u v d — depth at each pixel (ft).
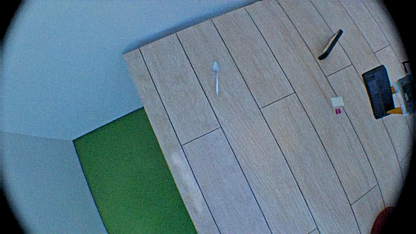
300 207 2.155
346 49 2.574
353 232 2.086
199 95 2.403
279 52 2.536
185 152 2.265
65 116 3.567
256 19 2.632
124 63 2.951
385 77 1.350
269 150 2.282
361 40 2.616
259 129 2.330
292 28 2.617
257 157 2.265
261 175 2.225
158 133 2.304
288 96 2.417
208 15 2.789
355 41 2.608
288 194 2.184
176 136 2.300
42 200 3.082
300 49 2.553
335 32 2.626
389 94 1.417
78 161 4.805
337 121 2.363
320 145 2.301
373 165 2.254
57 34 1.833
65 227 3.304
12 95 2.224
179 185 2.191
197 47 2.531
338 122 2.361
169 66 2.473
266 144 2.296
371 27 2.676
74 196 4.025
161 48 2.522
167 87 2.418
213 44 2.543
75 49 2.170
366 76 1.403
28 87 2.290
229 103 2.388
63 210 3.489
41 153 3.608
